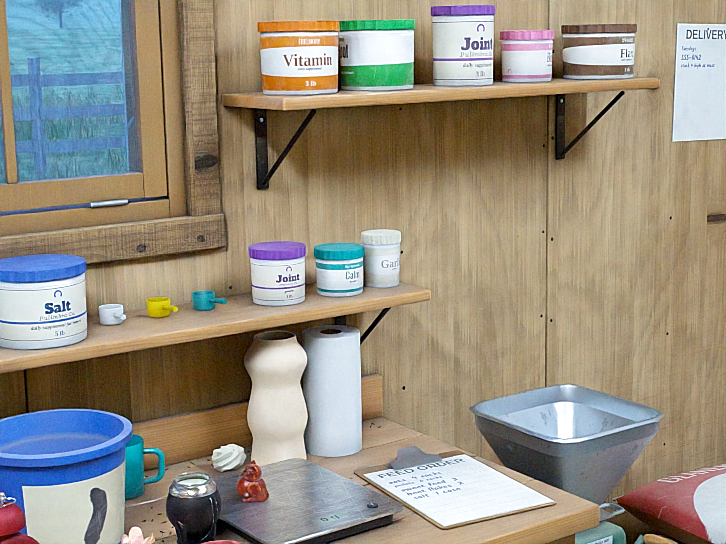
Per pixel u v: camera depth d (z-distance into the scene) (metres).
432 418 2.740
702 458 3.284
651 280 3.077
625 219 2.995
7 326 2.021
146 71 2.247
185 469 2.342
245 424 2.446
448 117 2.649
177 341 2.132
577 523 2.105
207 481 1.946
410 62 2.366
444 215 2.680
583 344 2.974
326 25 2.230
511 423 2.462
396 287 2.455
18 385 2.194
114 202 2.237
